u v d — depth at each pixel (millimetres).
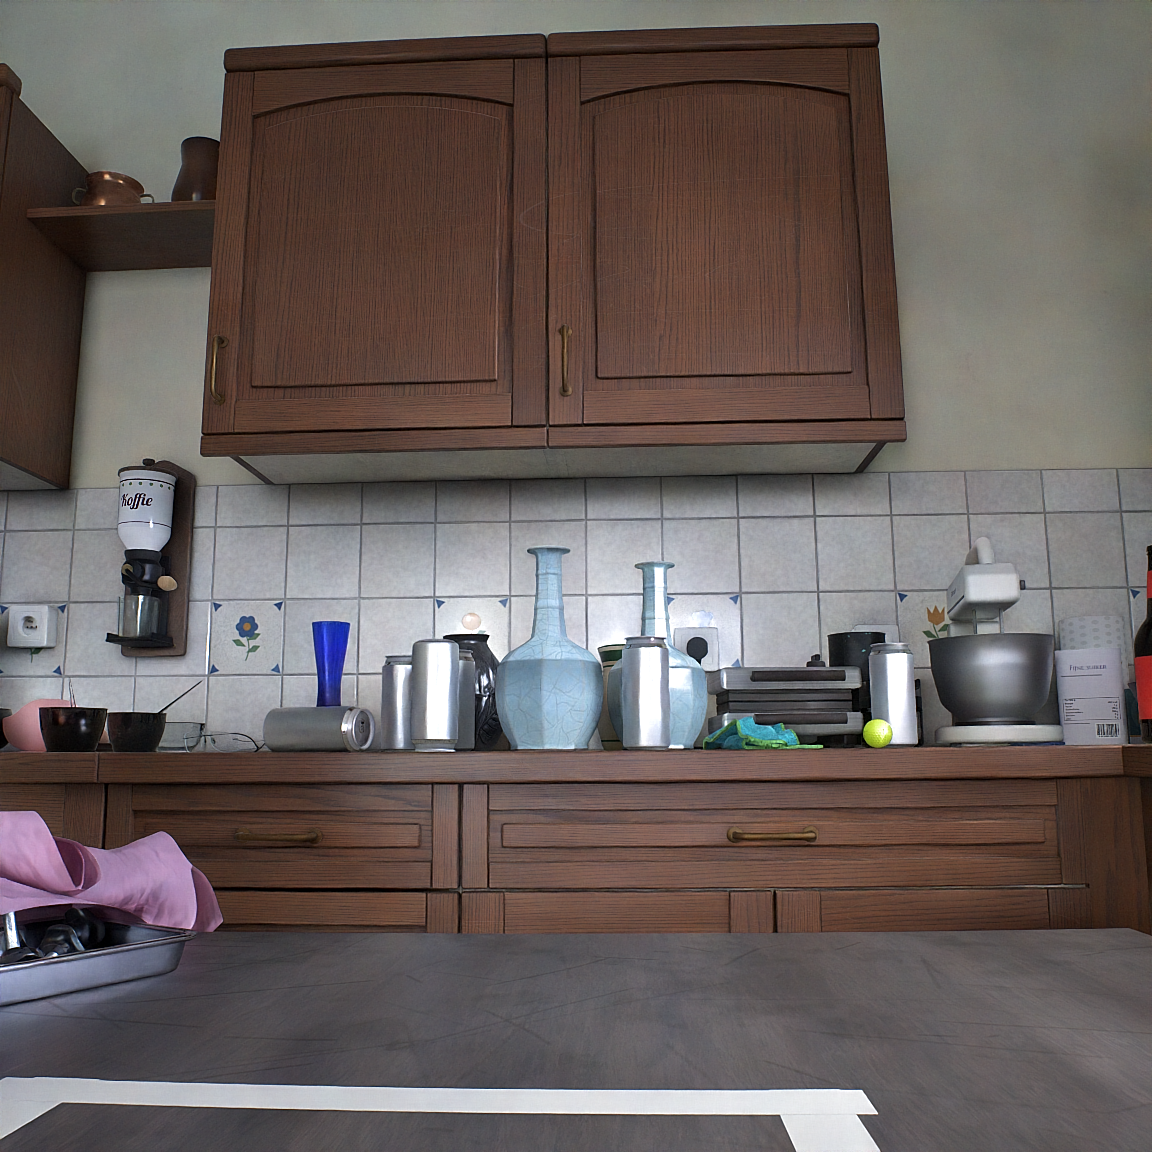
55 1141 424
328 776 1412
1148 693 1433
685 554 2061
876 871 1384
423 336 1807
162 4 2332
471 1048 567
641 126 1853
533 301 1805
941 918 1370
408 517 2100
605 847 1411
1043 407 2079
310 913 1410
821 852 1402
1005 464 2064
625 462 1993
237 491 2127
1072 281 2119
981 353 2104
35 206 2029
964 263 2137
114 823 1443
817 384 1768
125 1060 541
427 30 2286
